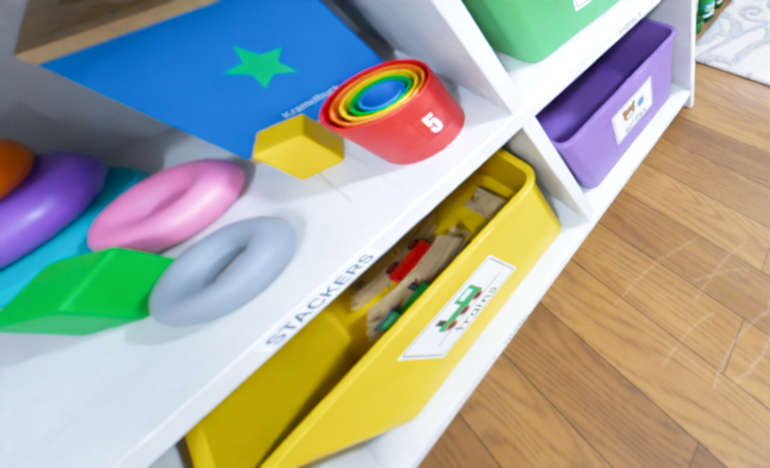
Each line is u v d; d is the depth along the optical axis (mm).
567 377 462
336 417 283
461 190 604
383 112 239
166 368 187
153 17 215
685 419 424
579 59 357
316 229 240
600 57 800
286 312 203
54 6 229
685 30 617
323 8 281
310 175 273
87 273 189
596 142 504
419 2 222
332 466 332
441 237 511
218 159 268
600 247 584
